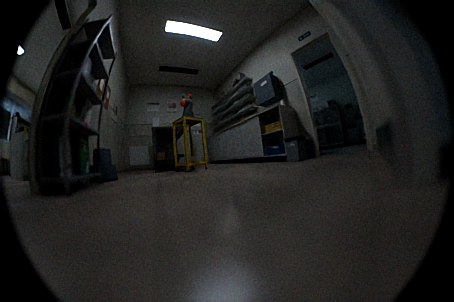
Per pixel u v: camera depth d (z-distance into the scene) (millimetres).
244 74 3213
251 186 713
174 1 1203
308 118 1894
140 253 168
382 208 135
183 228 298
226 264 162
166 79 3702
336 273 75
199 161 2249
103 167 1106
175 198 592
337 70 3270
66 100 509
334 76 3717
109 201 465
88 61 593
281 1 1283
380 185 231
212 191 697
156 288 93
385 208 126
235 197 550
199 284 115
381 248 55
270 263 148
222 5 1477
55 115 346
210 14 1674
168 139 3660
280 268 131
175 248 206
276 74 2361
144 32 1692
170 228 294
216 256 185
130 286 78
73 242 98
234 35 2325
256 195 539
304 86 1930
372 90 392
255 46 2717
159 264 149
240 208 419
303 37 1603
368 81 414
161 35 1944
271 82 2187
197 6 1433
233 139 3063
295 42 1785
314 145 1824
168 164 3818
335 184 428
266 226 275
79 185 728
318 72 3666
